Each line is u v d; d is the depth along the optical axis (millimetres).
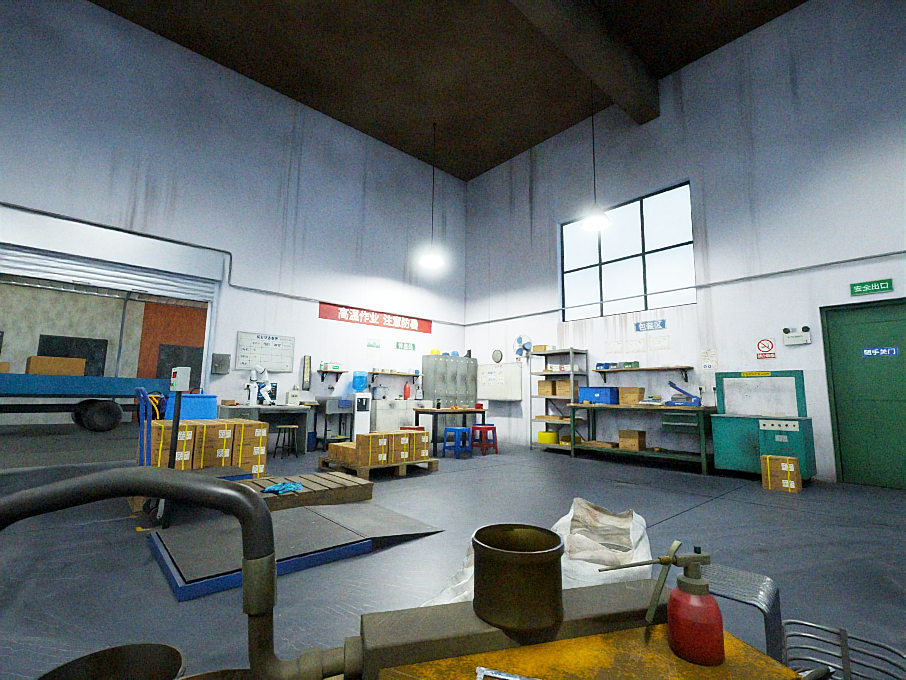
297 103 7646
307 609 1840
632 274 7169
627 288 7210
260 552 584
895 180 4802
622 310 7238
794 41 5653
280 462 5792
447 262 9771
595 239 7764
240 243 6783
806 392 5200
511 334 8856
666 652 622
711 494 4229
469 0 5656
